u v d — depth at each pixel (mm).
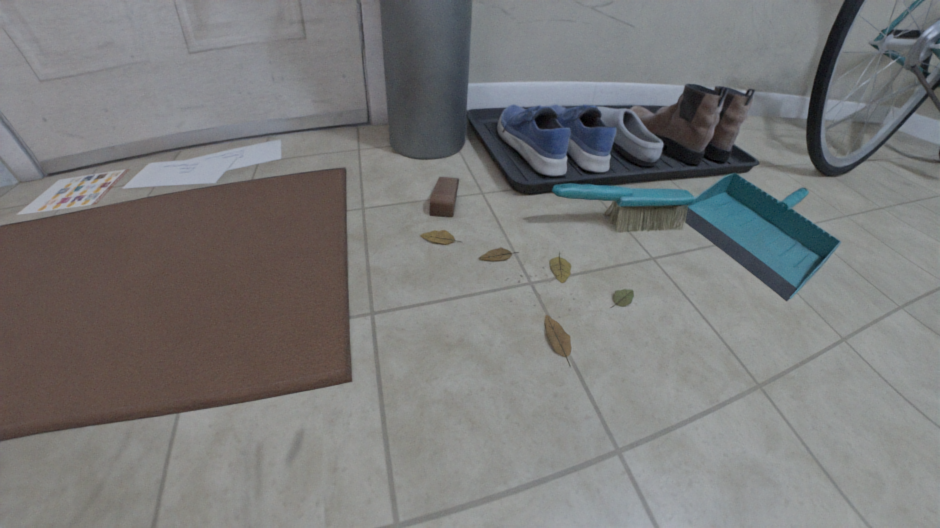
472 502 288
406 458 313
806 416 343
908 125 1369
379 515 277
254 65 697
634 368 391
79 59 563
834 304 476
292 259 488
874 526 259
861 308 471
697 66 1001
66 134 632
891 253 591
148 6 559
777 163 866
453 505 286
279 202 589
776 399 360
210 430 314
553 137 643
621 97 992
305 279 461
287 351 380
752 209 663
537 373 384
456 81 652
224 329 394
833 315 459
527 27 811
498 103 906
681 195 567
